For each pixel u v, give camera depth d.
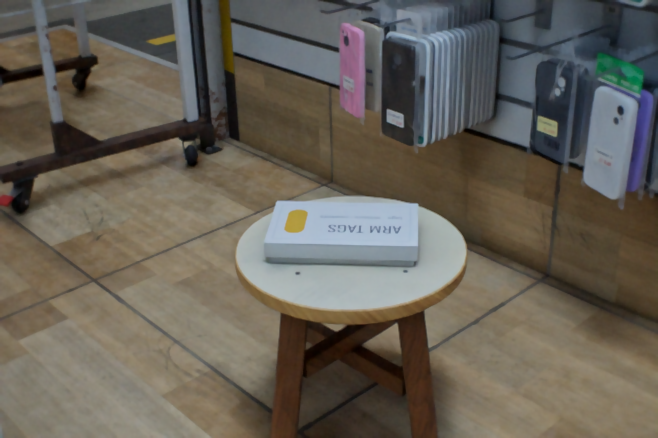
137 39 3.025
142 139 1.949
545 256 1.561
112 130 2.262
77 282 1.590
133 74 2.679
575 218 1.483
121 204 1.873
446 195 1.696
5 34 3.145
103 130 2.264
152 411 1.263
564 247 1.522
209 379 1.328
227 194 1.904
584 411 1.239
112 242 1.722
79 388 1.314
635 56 1.152
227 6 2.021
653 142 1.170
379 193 1.842
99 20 3.285
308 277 1.031
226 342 1.413
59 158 1.851
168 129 1.982
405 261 1.045
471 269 1.597
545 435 1.197
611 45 1.323
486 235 1.652
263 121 2.068
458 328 1.431
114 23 3.238
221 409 1.264
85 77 2.553
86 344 1.416
